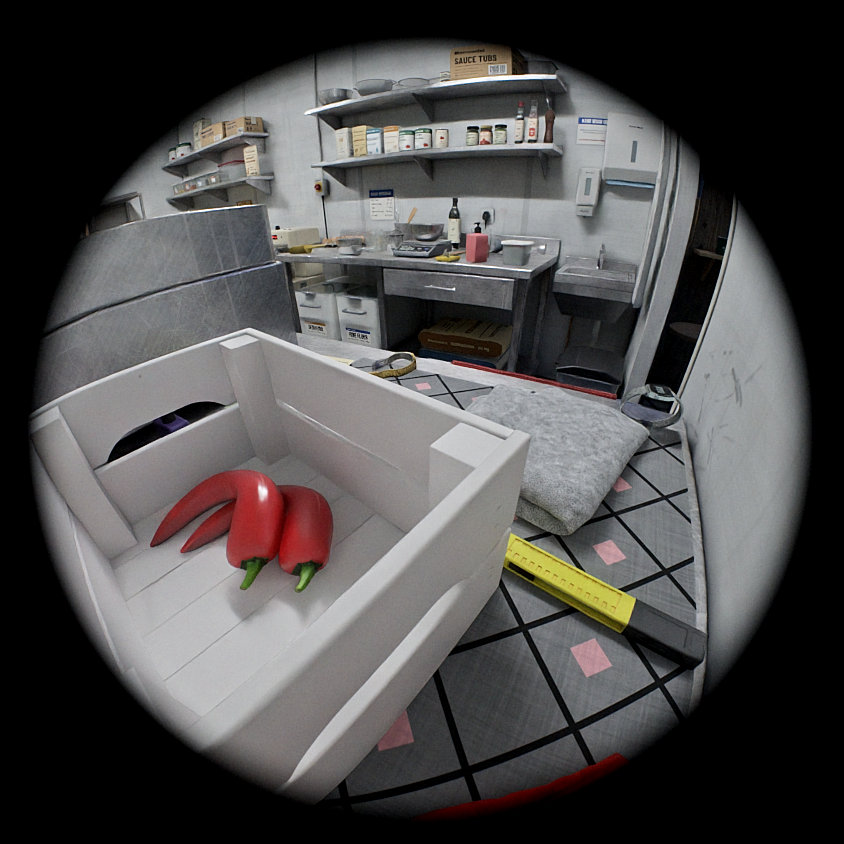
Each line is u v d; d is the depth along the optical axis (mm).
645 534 300
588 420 402
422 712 193
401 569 117
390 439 254
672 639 206
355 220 2500
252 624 236
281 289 575
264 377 342
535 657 219
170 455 320
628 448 373
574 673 208
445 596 186
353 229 2547
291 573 257
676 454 396
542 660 217
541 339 2279
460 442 182
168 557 281
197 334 468
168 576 265
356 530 309
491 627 238
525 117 1662
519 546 279
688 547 285
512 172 1851
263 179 2594
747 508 236
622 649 218
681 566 269
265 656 217
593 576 268
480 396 509
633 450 378
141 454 297
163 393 296
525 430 387
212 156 2707
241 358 316
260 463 390
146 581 259
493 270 1546
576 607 244
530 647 225
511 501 197
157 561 277
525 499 322
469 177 1977
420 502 266
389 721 177
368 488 313
